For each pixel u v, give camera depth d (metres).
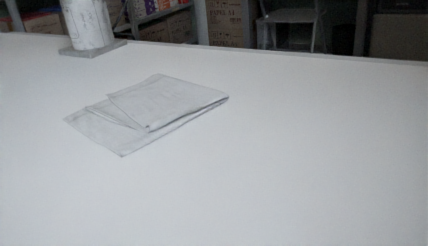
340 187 0.312
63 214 0.317
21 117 0.524
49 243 0.287
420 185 0.304
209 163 0.366
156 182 0.346
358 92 0.483
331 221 0.277
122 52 0.796
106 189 0.344
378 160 0.341
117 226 0.296
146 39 2.915
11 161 0.411
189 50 0.755
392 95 0.464
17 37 1.079
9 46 0.975
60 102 0.562
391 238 0.256
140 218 0.302
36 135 0.465
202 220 0.292
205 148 0.393
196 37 3.539
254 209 0.298
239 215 0.293
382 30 2.305
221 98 0.483
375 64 0.570
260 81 0.555
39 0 2.450
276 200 0.305
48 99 0.579
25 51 0.902
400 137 0.373
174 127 0.435
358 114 0.427
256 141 0.395
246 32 2.748
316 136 0.392
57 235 0.294
